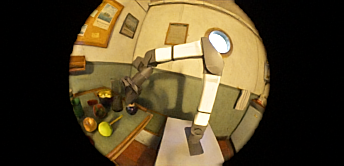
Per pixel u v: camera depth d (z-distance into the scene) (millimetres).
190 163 117
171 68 815
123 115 320
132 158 340
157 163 116
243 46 514
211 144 208
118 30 529
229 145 478
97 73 448
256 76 471
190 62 754
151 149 577
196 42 203
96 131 121
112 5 241
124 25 564
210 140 239
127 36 689
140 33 871
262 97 316
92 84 398
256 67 457
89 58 318
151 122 629
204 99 214
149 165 311
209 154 145
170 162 128
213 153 143
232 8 310
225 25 552
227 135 674
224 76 663
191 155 159
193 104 795
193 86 774
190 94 792
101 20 257
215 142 215
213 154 137
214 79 190
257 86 468
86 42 220
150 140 564
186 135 285
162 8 737
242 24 417
